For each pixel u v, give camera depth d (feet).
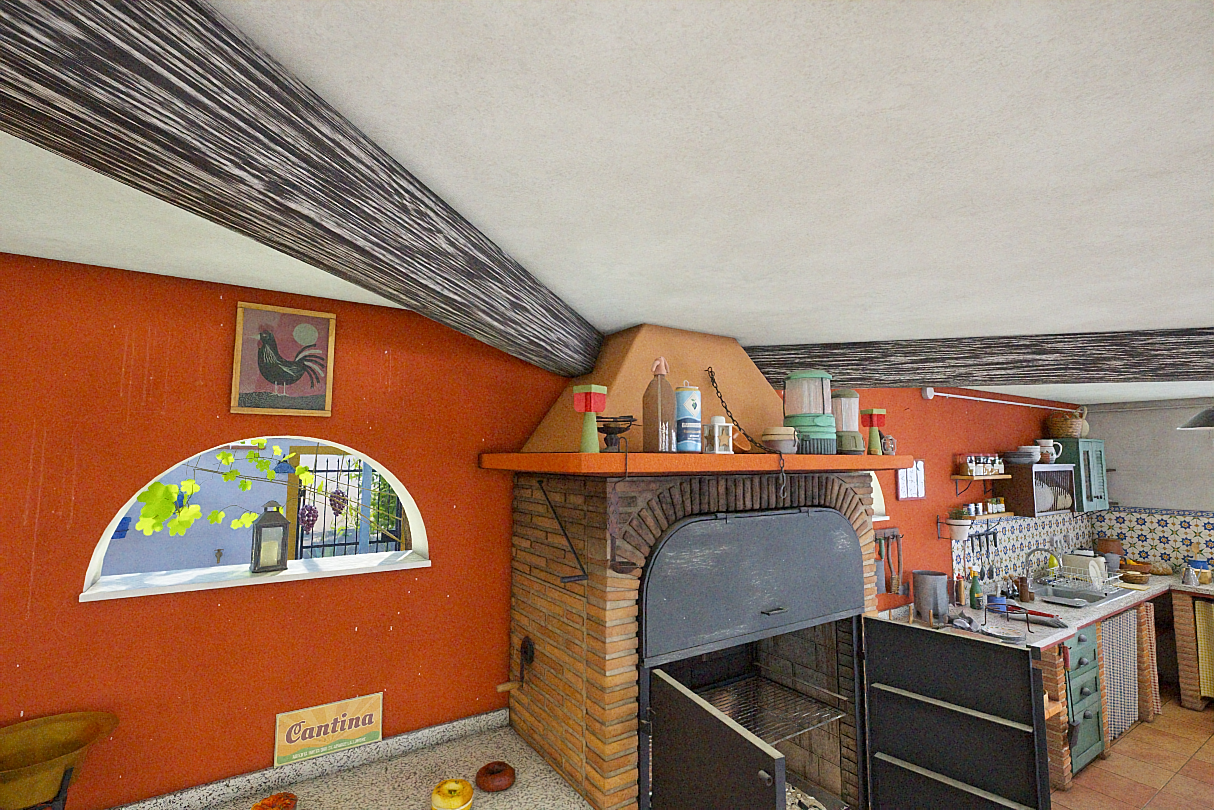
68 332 4.893
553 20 2.189
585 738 5.314
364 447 6.131
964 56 2.378
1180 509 15.731
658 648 5.366
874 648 7.000
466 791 5.097
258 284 5.573
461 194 3.645
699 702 4.560
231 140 2.186
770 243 4.462
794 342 8.292
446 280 3.739
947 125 2.872
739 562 6.035
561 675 5.784
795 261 4.869
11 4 1.534
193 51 2.044
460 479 6.684
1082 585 14.224
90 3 1.722
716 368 7.558
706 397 7.247
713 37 2.275
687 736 4.657
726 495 6.113
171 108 1.959
